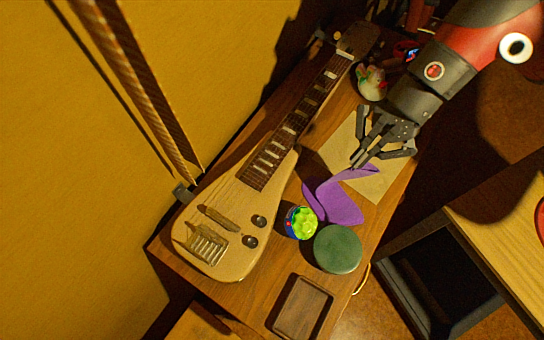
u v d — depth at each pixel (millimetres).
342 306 595
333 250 606
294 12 730
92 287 576
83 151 399
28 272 421
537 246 666
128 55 333
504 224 688
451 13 418
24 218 372
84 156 404
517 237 675
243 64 646
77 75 339
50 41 298
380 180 711
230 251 604
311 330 572
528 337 1247
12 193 343
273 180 670
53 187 386
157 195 613
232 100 686
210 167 763
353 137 762
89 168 422
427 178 1562
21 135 319
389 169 723
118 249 588
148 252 703
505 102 1769
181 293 1079
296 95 822
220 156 782
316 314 584
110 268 597
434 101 448
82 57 333
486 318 1278
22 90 298
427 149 1636
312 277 619
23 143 325
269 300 601
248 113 798
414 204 1501
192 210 642
